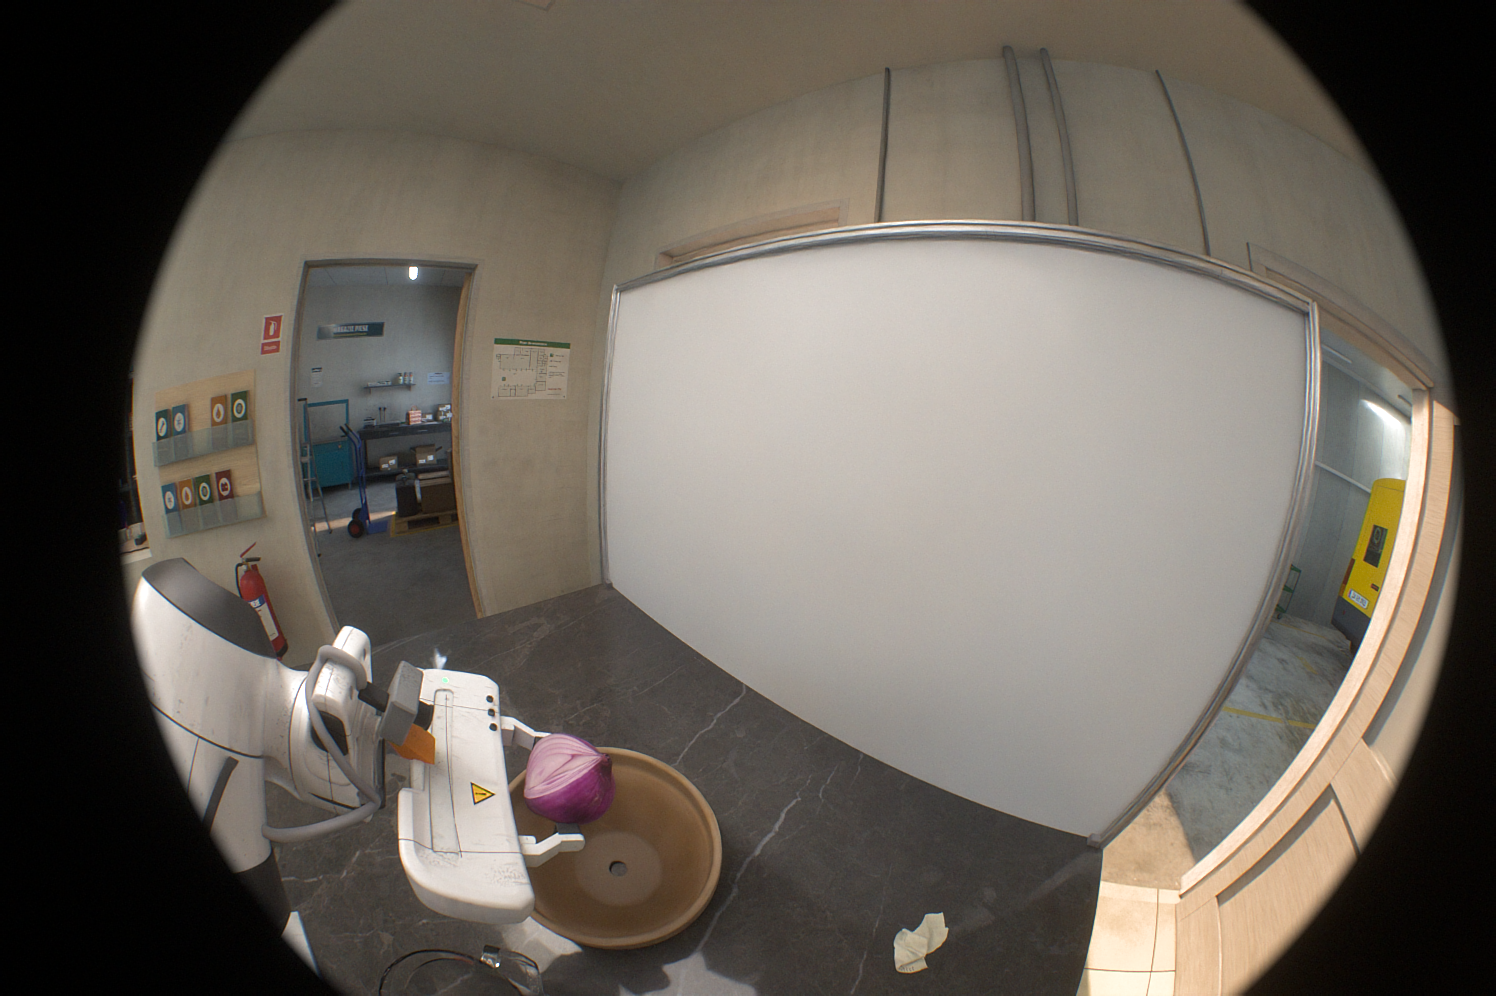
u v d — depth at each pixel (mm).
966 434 450
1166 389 287
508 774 400
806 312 560
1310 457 149
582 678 677
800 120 915
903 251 453
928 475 487
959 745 492
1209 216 343
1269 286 148
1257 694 1241
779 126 964
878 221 847
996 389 418
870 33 534
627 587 1011
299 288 445
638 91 818
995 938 220
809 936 261
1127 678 338
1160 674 307
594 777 186
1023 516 418
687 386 744
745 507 689
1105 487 352
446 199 867
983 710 467
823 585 611
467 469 1390
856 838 423
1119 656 347
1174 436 289
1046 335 368
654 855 348
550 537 1852
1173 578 301
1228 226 315
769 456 641
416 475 4313
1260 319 178
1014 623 435
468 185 917
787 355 593
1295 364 152
